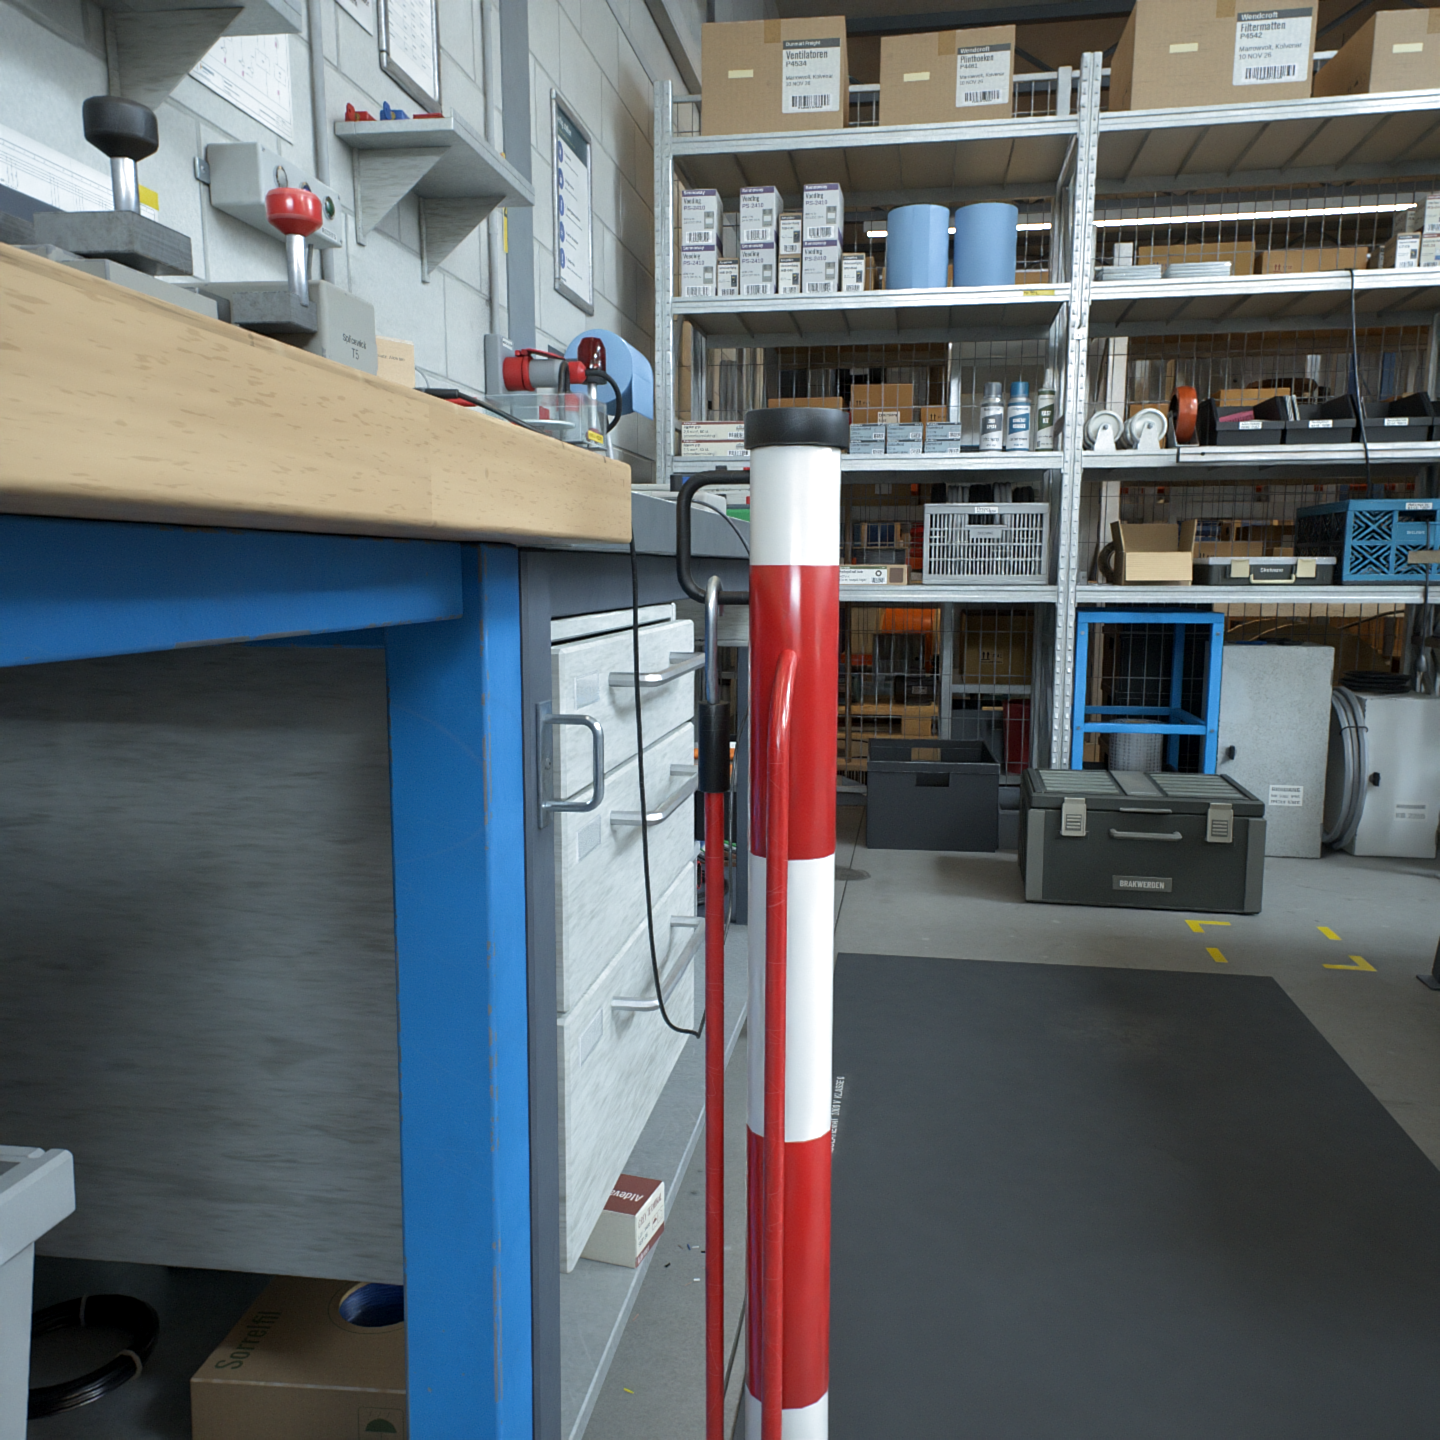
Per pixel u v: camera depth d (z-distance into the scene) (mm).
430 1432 617
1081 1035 2237
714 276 3572
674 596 1205
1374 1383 1305
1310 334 6106
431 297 2288
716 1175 581
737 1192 1681
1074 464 3449
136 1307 1064
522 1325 640
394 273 2130
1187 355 6284
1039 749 4150
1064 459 3452
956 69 3392
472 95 2475
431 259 2243
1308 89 3272
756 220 3533
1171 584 3483
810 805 538
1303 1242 1567
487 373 2563
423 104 2220
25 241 418
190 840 840
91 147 1371
